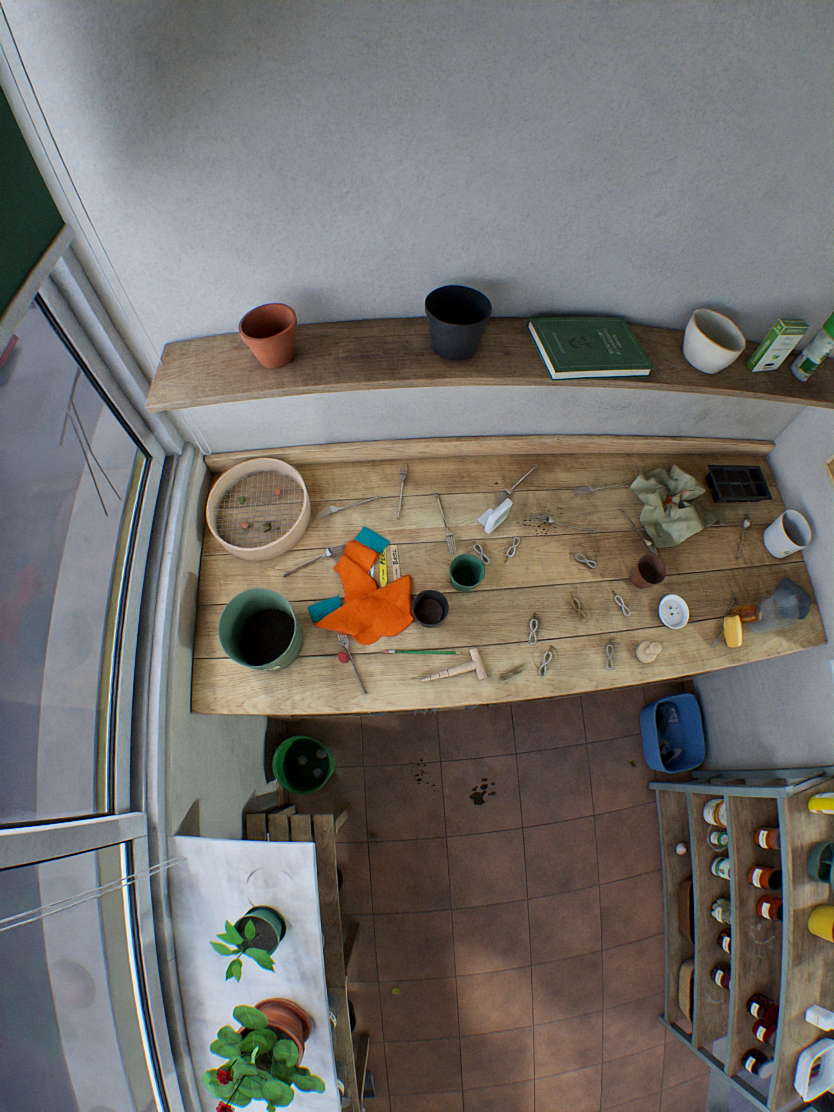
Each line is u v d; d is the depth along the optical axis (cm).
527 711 181.3
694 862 127.7
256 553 110.0
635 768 170.5
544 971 137.8
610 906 147.8
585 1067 116.2
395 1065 120.7
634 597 110.3
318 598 110.3
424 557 114.4
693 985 117.7
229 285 73.3
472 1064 120.4
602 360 77.1
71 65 32.0
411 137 51.9
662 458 127.0
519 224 66.0
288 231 65.1
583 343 78.7
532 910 149.0
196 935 71.7
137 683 89.3
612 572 112.9
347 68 41.7
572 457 126.4
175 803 84.5
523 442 121.2
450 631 107.3
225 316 79.6
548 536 116.8
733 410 111.1
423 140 52.4
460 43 38.8
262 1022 54.5
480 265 73.9
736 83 37.3
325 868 115.7
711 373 80.0
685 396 106.7
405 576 111.0
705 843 128.2
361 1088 92.3
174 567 102.0
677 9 29.6
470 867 157.0
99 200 52.5
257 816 121.2
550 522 116.7
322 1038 63.4
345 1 32.9
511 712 181.2
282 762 157.5
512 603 109.9
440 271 75.0
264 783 148.6
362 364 78.8
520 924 146.8
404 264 73.3
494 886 153.6
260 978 68.7
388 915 149.2
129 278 67.5
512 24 35.9
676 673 102.5
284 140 50.6
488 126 50.3
